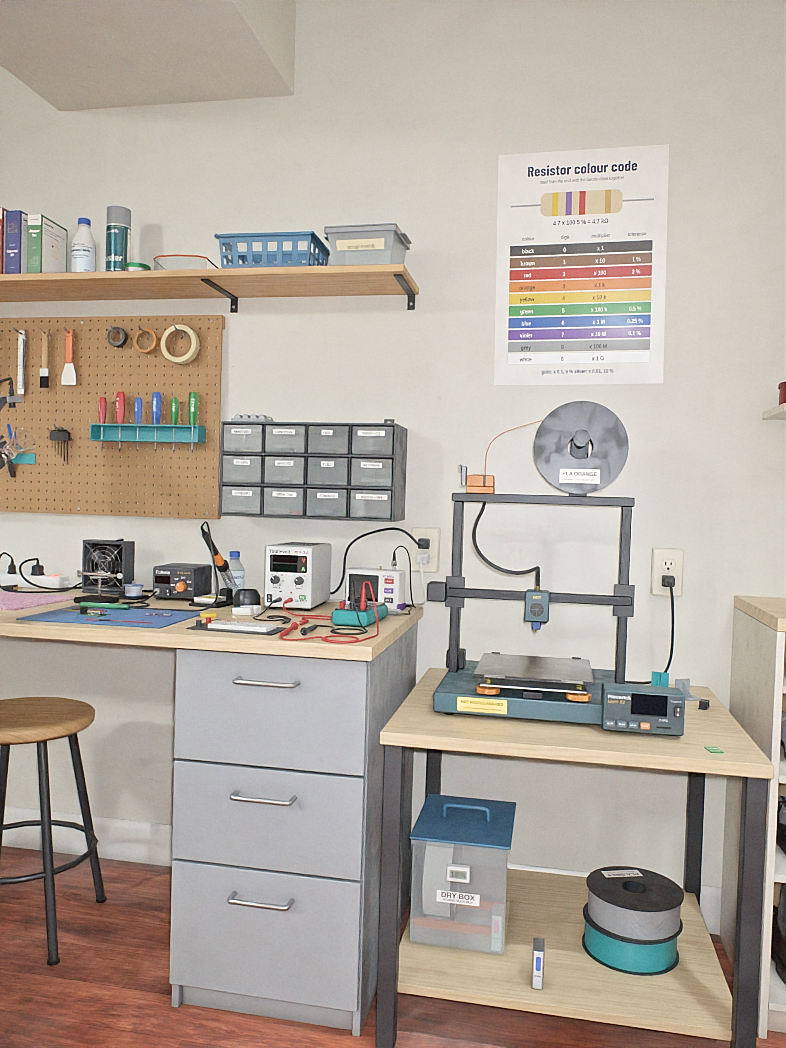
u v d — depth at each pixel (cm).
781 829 177.2
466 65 211.5
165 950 189.5
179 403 226.4
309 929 160.5
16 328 235.4
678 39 201.5
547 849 212.7
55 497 234.4
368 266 194.9
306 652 157.5
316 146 219.7
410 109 214.6
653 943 164.1
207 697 163.4
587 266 207.0
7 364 236.3
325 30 218.4
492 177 211.0
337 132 218.5
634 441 205.9
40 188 235.7
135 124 229.5
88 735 237.2
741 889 144.3
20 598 204.6
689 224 202.1
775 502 199.9
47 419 234.3
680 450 203.9
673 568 201.4
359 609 178.9
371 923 168.5
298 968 161.2
